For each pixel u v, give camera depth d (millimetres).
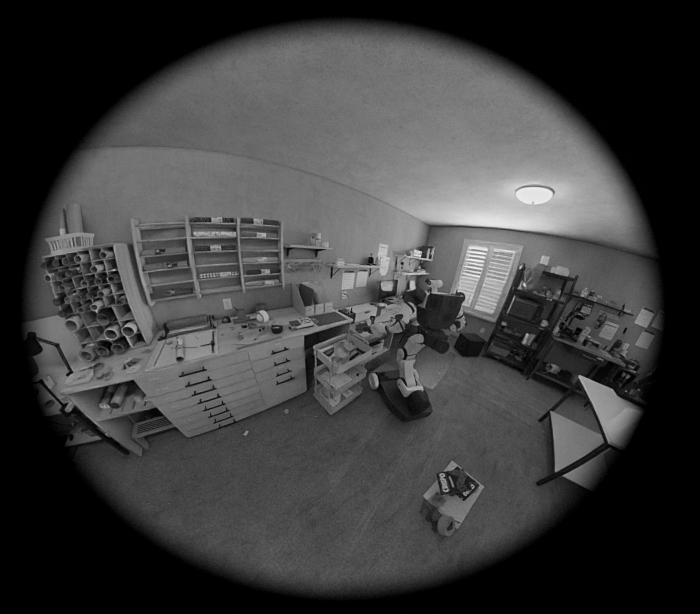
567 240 1314
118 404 539
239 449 925
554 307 1625
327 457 975
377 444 1093
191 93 259
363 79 317
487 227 2180
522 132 349
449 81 249
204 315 1097
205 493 557
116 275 552
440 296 994
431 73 236
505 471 704
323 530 495
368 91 379
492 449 916
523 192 803
